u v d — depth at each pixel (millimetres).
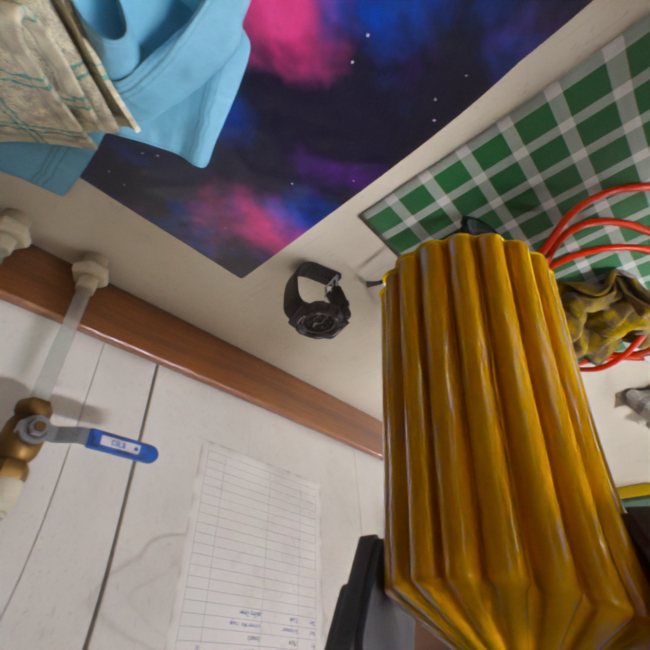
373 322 584
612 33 337
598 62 346
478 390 126
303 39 326
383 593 129
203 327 583
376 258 494
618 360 570
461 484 114
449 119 375
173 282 516
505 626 103
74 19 287
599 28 334
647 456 951
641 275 526
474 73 348
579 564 102
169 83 327
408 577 115
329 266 502
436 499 119
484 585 103
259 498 546
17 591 352
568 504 109
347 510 654
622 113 377
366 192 427
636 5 328
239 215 443
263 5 311
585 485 111
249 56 334
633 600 103
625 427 845
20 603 351
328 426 686
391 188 425
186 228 455
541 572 99
